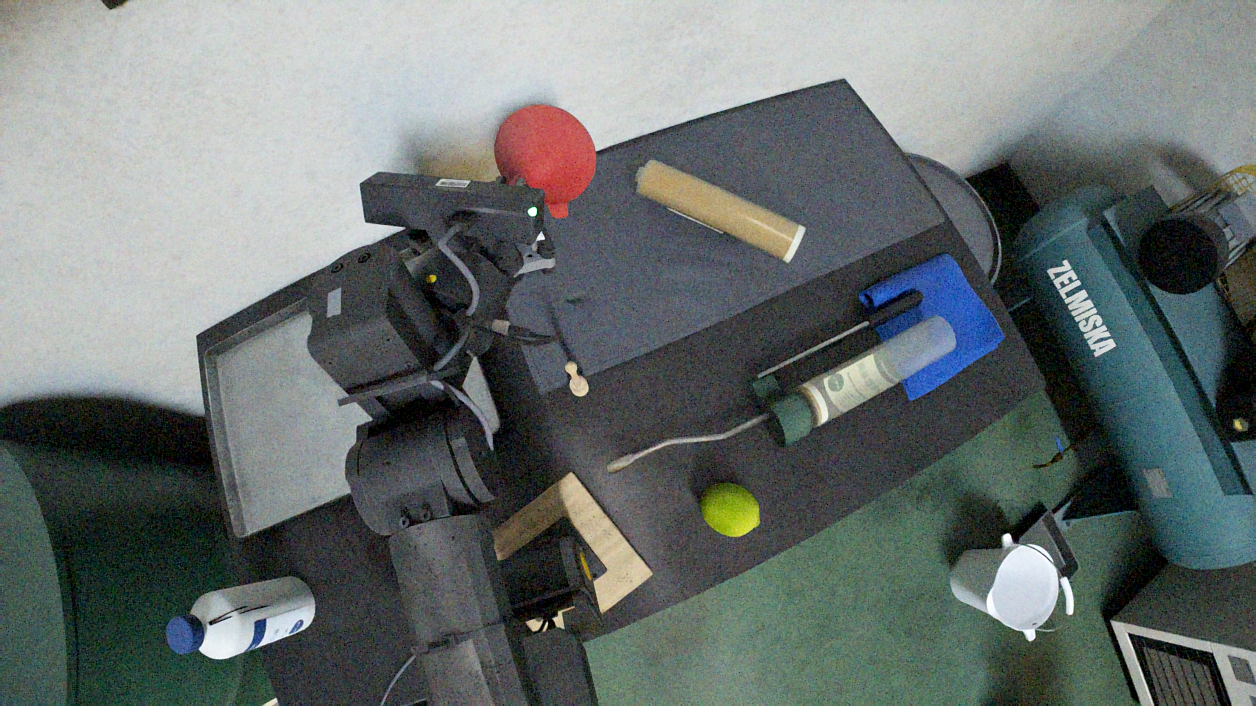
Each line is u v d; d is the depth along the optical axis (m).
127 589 0.454
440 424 0.241
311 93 0.405
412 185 0.291
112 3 0.235
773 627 1.256
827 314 0.616
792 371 0.595
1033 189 1.522
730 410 0.583
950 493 1.347
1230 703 0.766
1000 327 0.609
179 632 0.338
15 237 0.331
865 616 1.254
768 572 1.301
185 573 0.558
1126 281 0.919
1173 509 0.889
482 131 0.566
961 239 0.649
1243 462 0.724
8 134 0.259
